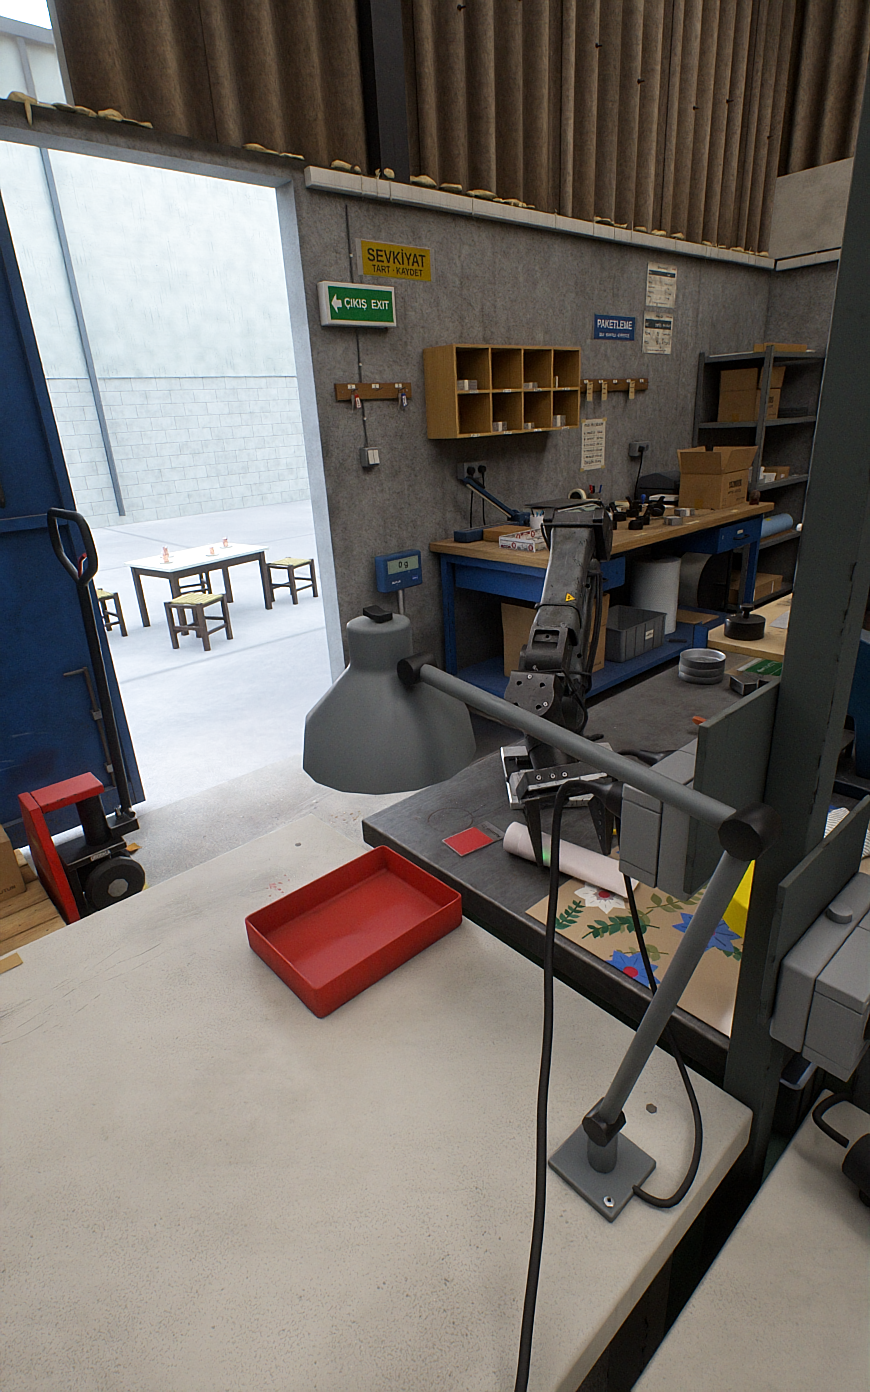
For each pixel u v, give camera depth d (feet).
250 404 40.547
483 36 9.277
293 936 2.622
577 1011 2.241
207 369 38.282
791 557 16.730
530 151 10.389
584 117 10.856
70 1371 1.450
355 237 8.605
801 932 1.662
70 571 6.488
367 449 9.331
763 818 1.158
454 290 9.793
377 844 3.328
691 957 1.338
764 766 1.589
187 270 36.371
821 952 1.600
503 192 10.253
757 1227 1.783
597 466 12.914
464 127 9.387
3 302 6.947
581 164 11.083
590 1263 1.583
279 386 41.455
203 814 8.941
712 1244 2.203
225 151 7.382
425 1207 1.712
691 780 1.580
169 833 8.564
